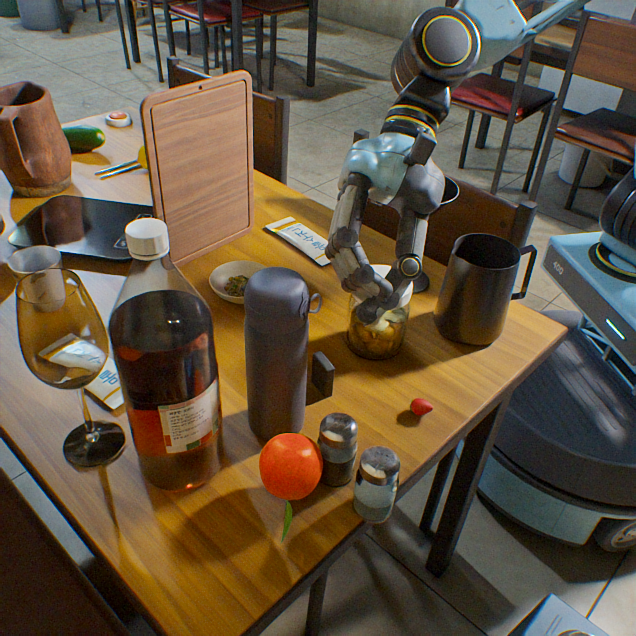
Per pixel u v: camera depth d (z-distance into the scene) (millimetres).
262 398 669
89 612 820
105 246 991
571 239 1265
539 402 1365
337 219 642
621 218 1122
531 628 805
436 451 719
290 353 626
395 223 1116
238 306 913
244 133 952
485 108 2418
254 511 643
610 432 1307
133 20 3921
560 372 1447
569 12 727
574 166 2874
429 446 721
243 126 943
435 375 816
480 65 693
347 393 782
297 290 593
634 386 1387
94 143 1276
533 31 700
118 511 636
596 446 1275
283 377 645
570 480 1273
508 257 846
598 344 1497
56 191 1150
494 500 1436
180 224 943
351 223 608
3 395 754
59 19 4505
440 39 627
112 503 643
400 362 832
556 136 2247
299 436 635
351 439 623
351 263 610
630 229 1115
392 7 4740
